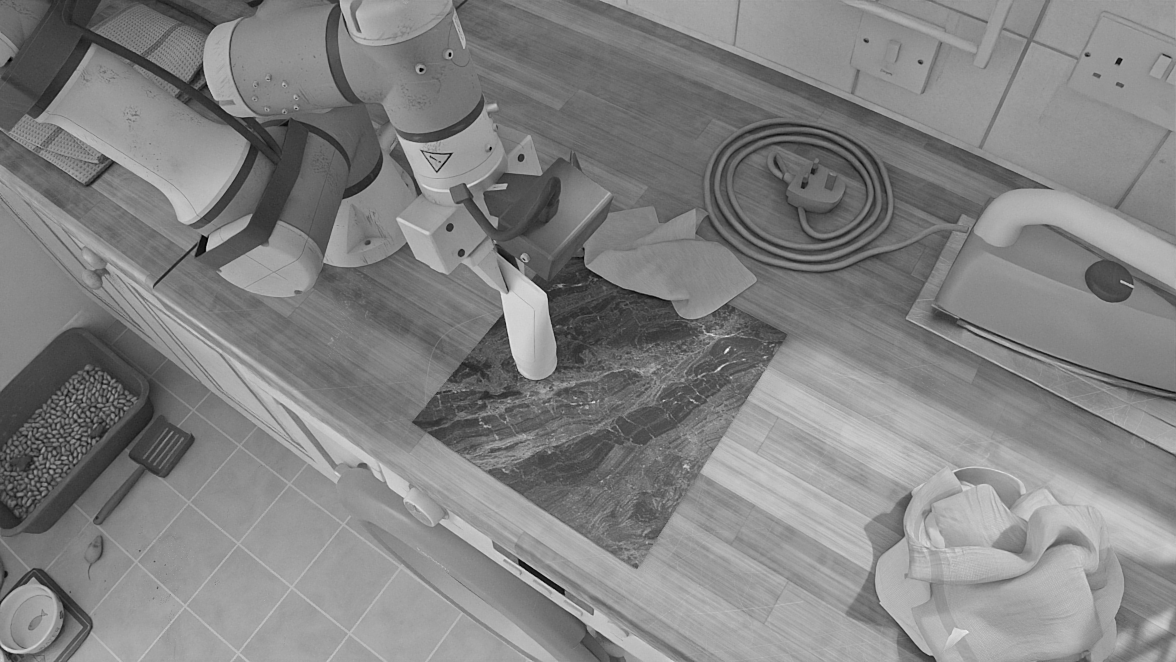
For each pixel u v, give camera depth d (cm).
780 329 78.8
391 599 156.5
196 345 125.5
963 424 73.0
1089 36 72.6
